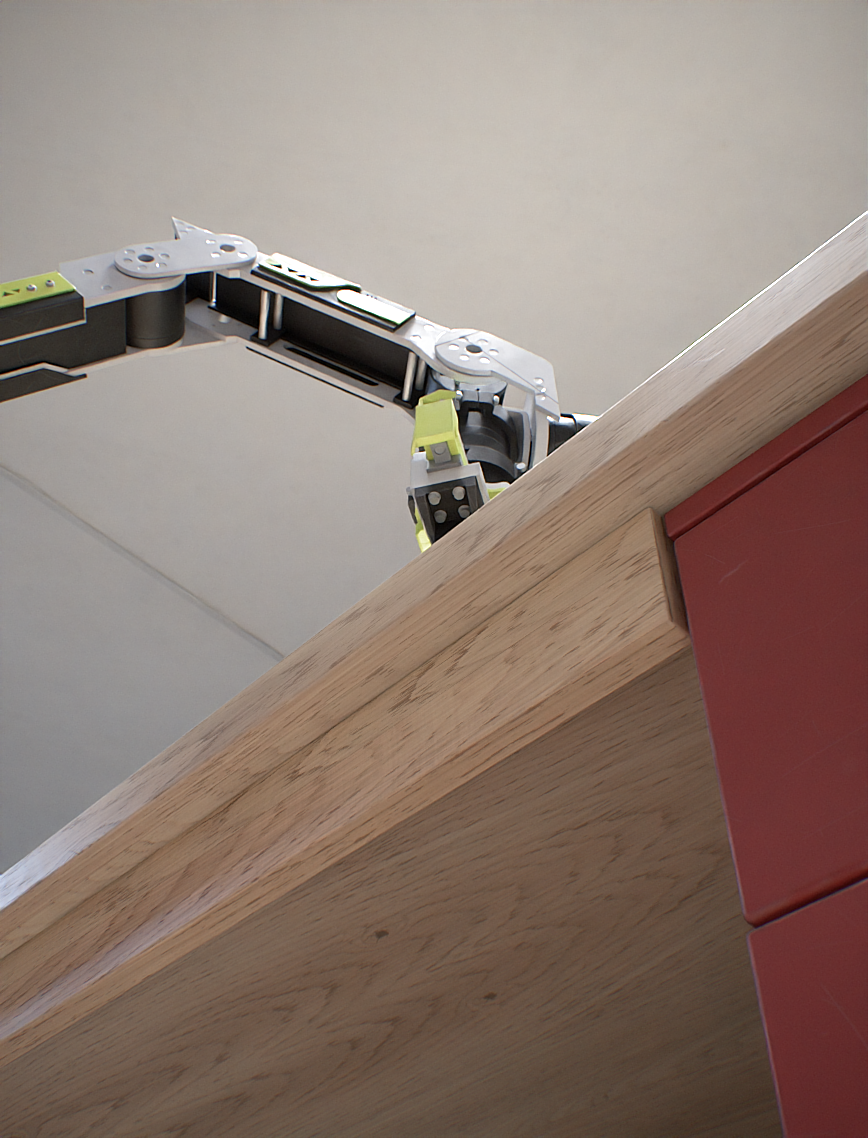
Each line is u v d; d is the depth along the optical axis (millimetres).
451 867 709
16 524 2856
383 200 2291
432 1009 815
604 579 520
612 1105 893
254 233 2347
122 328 865
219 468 2722
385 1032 838
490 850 697
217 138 2227
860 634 395
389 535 2828
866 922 334
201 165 2262
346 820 567
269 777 652
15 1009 730
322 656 620
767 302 493
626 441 515
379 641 590
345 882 724
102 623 3057
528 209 2291
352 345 909
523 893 723
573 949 760
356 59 2124
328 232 2339
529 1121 916
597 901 725
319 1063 871
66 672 3181
